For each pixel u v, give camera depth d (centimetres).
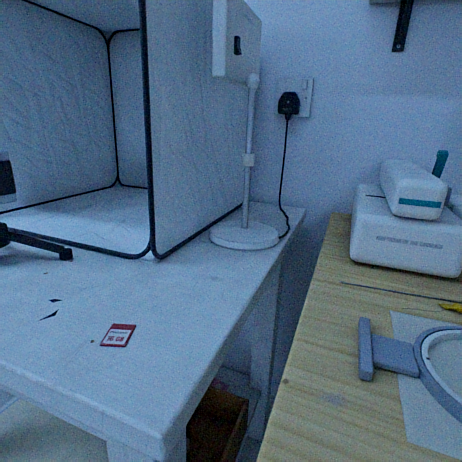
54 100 70.5
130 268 42.8
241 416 70.2
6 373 25.6
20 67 62.6
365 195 55.7
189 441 72.6
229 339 30.8
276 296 78.0
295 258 85.3
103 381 24.1
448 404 22.3
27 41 63.3
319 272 43.6
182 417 22.5
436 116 64.0
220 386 88.6
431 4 59.3
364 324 30.2
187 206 51.5
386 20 62.6
